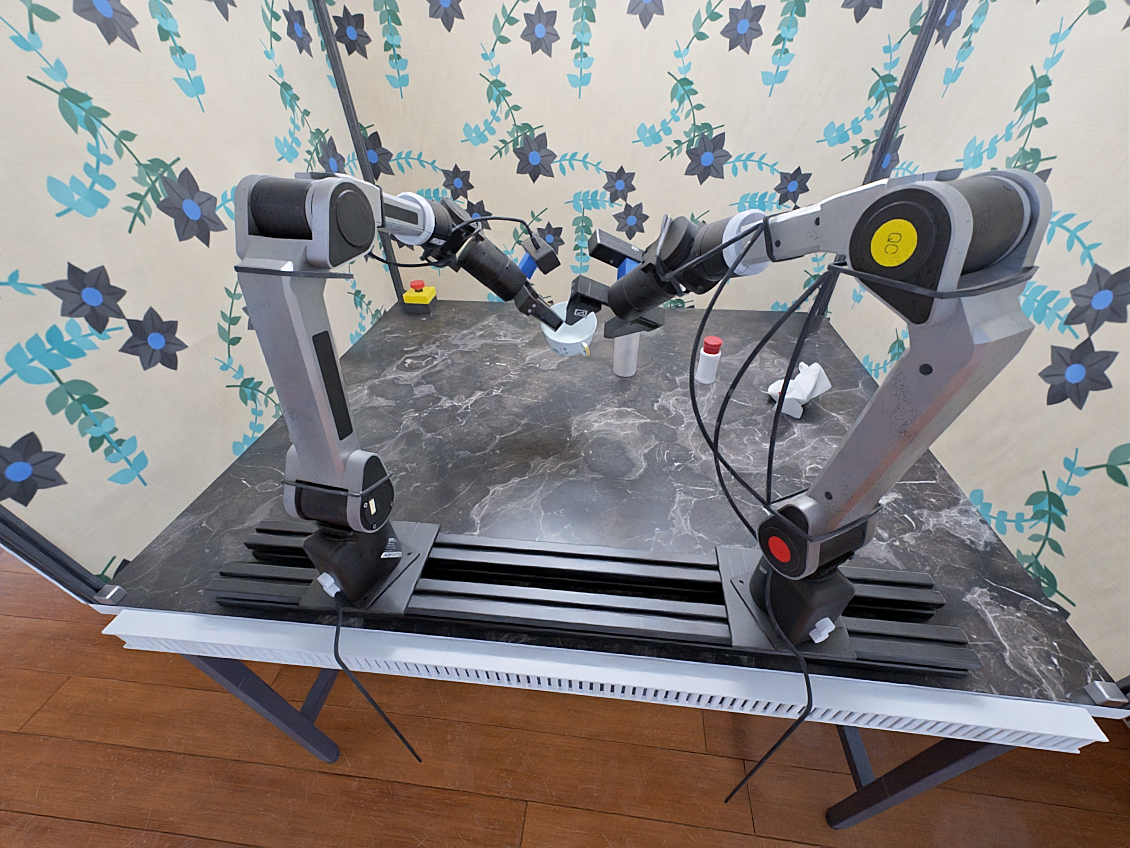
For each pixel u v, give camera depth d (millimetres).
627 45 911
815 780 1040
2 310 479
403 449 795
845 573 549
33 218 500
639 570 554
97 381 567
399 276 1276
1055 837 967
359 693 1191
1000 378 651
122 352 593
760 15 864
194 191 679
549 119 1004
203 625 549
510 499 700
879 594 527
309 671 1236
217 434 740
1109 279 518
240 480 739
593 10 883
